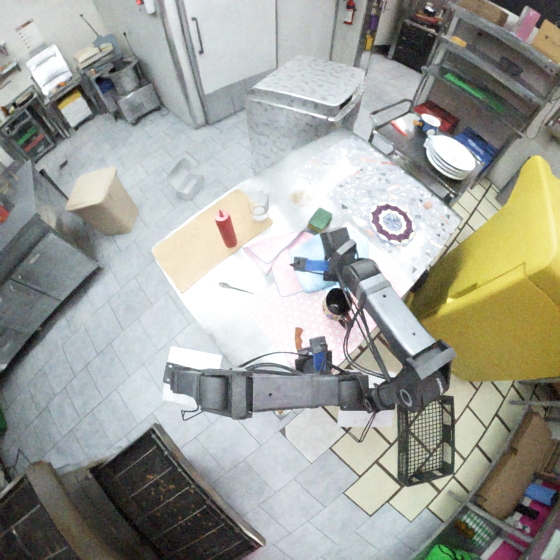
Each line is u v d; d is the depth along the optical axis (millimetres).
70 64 2081
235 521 822
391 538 1147
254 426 1472
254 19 1593
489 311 814
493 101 1506
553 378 1147
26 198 1042
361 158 1063
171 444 966
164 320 1704
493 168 2139
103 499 722
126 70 1891
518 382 1507
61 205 1520
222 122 2475
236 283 847
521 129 1378
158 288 1787
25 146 2255
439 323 1133
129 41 1850
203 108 2244
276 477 1351
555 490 736
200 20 1338
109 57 1950
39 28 1270
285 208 954
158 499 888
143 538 812
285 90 1173
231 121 2478
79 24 1661
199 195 2086
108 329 1670
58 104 2163
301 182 1002
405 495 1272
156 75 2088
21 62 1451
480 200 2153
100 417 1436
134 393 1517
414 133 1152
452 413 1345
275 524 1224
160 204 2061
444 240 917
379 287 429
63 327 1660
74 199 1471
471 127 2032
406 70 3261
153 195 2102
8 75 1429
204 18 1340
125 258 1876
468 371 1359
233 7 1375
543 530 437
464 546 888
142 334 1665
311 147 1083
